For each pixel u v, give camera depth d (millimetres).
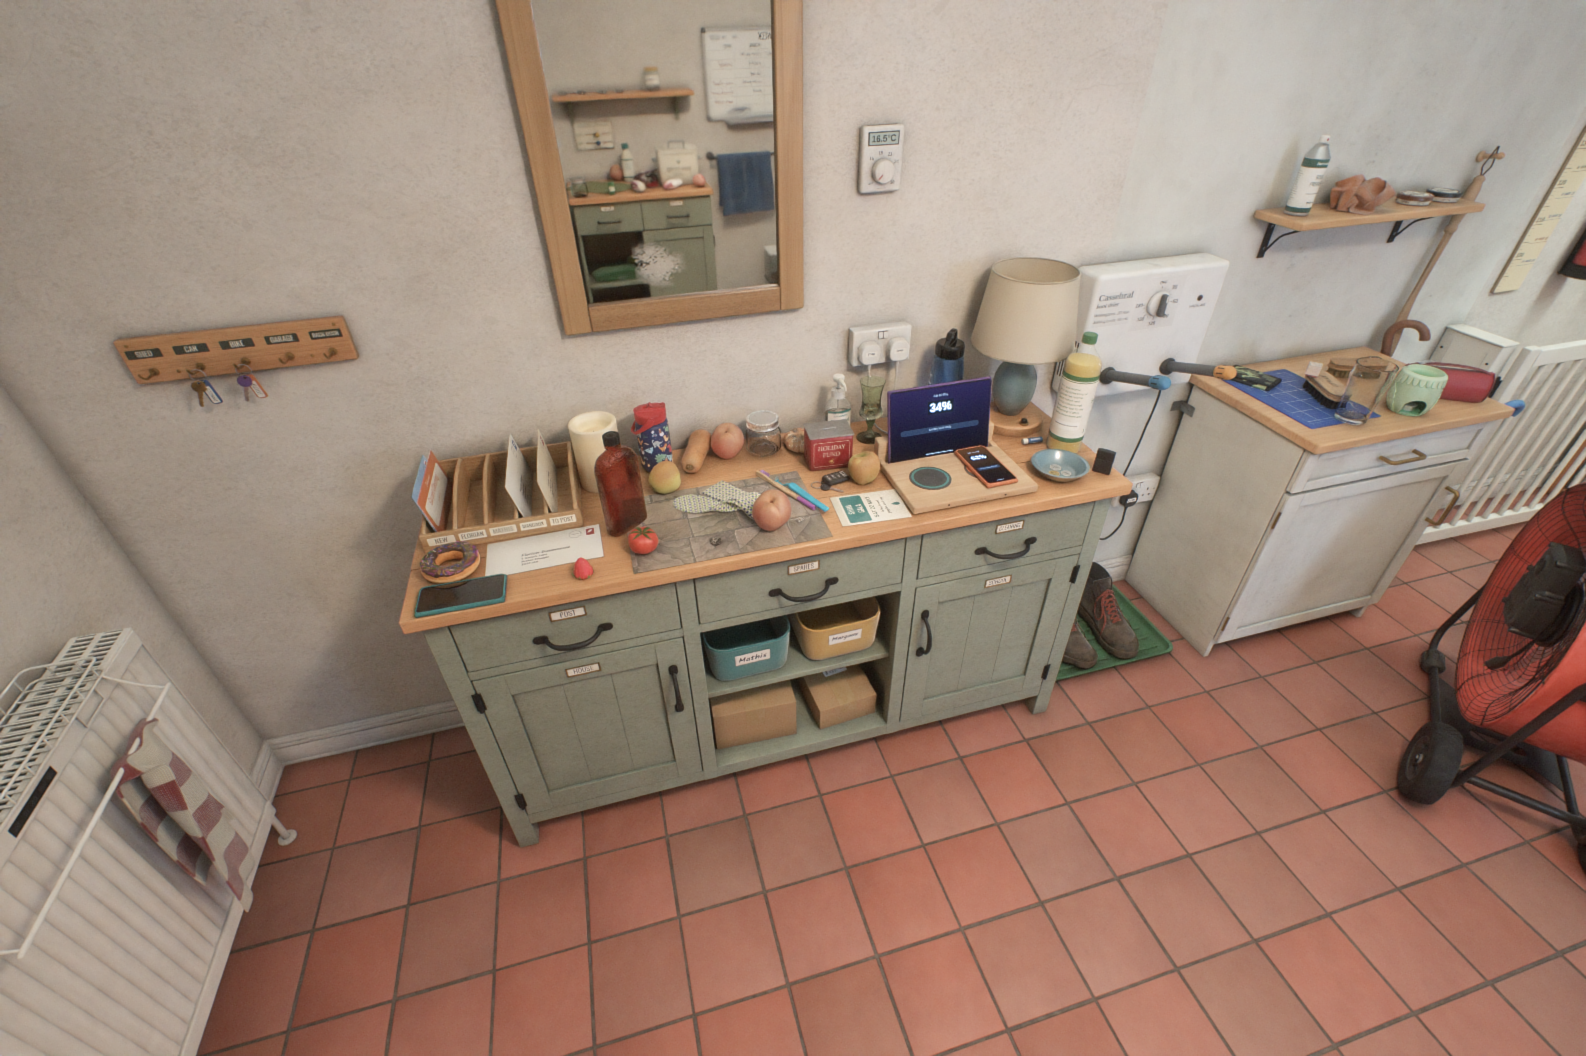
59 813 1076
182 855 1241
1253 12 1500
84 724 1145
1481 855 1673
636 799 1833
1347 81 1650
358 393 1448
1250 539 1945
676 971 1505
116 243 1202
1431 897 1598
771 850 1716
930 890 1633
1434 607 2346
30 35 1036
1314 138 1712
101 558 1435
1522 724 1619
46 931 1020
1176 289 1740
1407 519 2035
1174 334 1819
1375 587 2203
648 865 1692
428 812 1814
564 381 1551
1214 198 1732
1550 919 1556
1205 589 2133
